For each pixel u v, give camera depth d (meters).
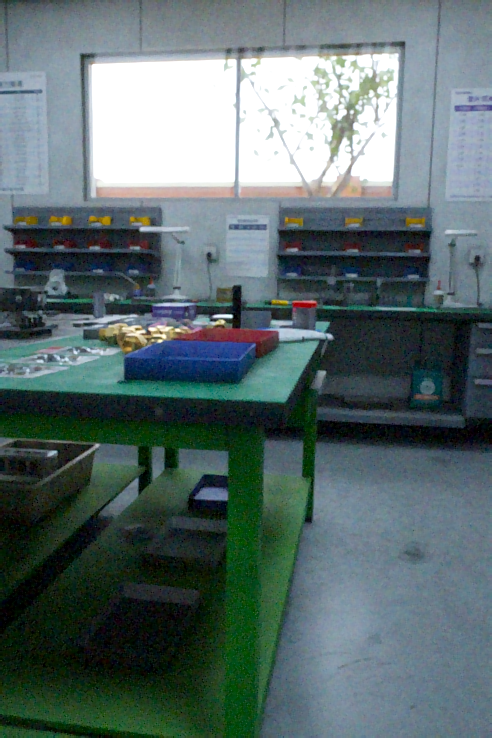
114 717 1.177
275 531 2.047
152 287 4.240
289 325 2.193
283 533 2.032
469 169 4.148
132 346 1.449
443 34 4.067
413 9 4.075
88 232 4.595
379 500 2.917
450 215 4.209
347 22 4.148
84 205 4.596
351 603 1.992
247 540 1.002
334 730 1.433
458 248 4.229
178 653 1.379
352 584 2.116
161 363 1.088
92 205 4.587
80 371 1.181
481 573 2.211
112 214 4.549
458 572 2.216
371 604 1.988
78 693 1.243
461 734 1.428
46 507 2.139
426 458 3.612
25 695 1.234
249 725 1.045
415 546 2.424
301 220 4.230
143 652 1.379
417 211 4.213
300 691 1.566
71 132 4.539
